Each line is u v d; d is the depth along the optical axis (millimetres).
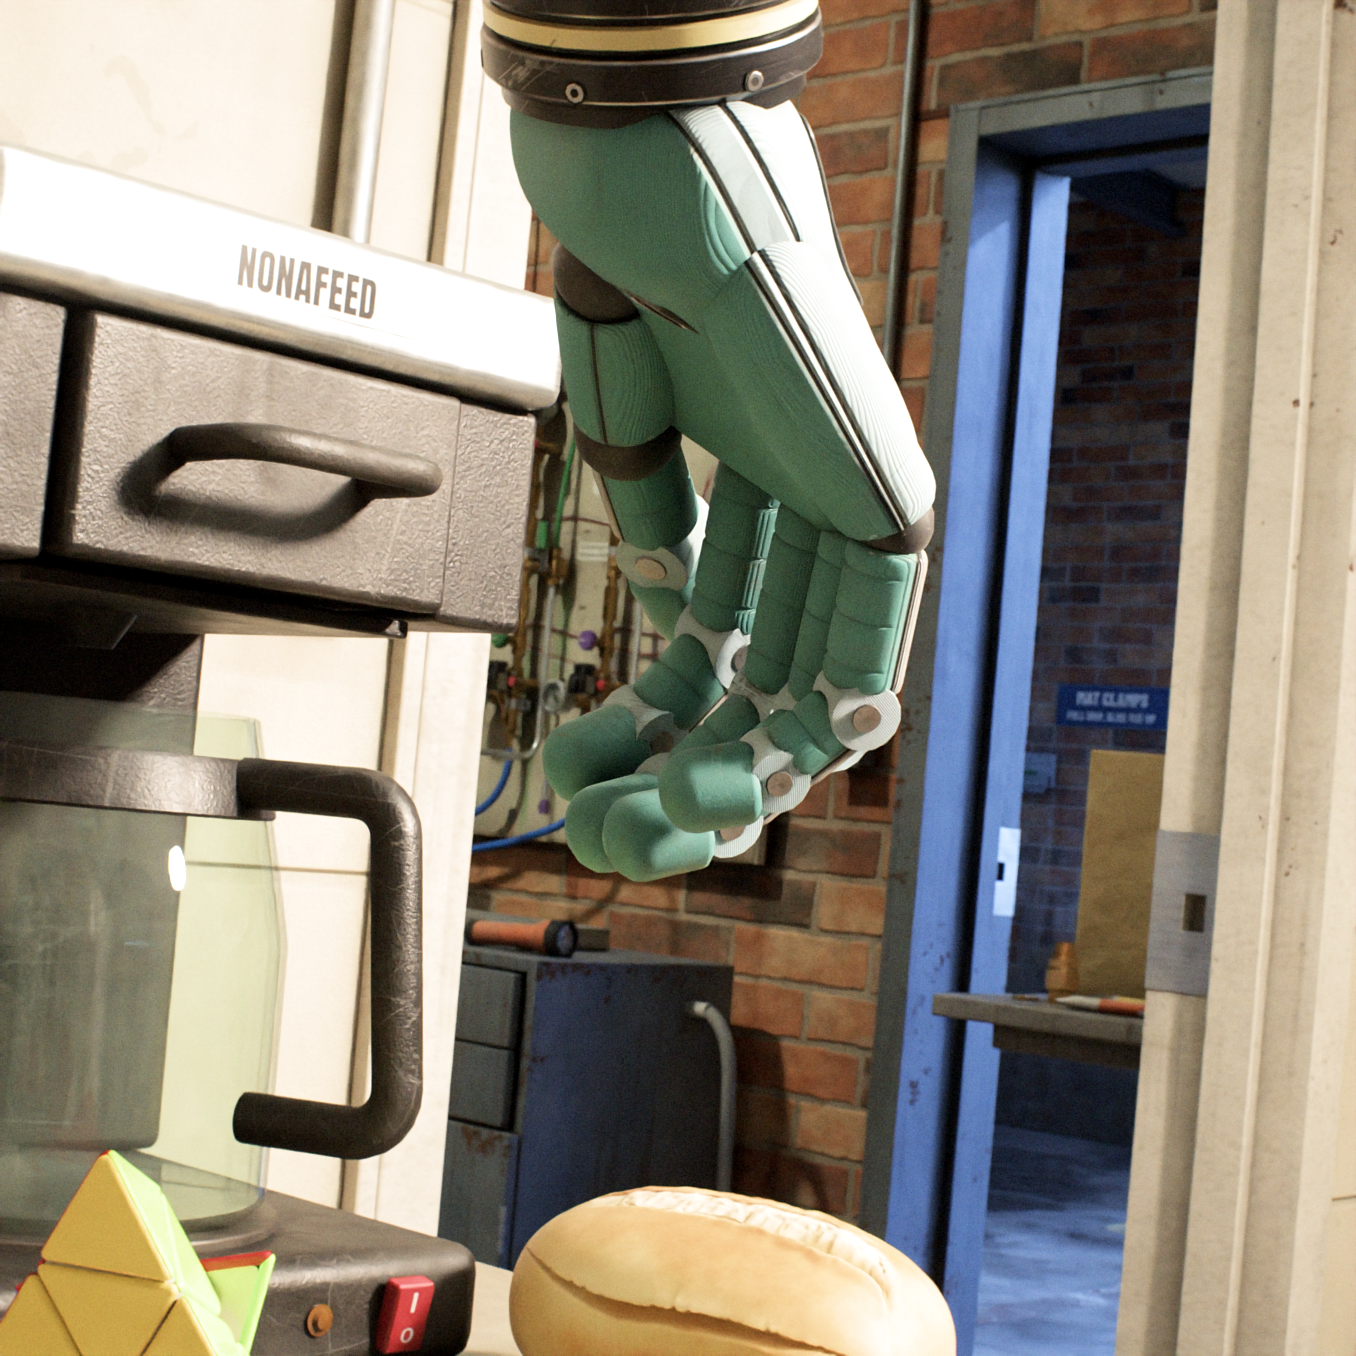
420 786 1122
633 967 3237
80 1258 490
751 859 3424
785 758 460
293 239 616
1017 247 3395
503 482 685
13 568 587
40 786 614
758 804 461
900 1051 3256
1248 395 1839
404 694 1114
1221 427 1852
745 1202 648
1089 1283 5990
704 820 459
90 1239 488
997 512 3376
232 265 602
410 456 609
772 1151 3404
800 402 426
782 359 421
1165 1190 1819
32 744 617
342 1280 637
